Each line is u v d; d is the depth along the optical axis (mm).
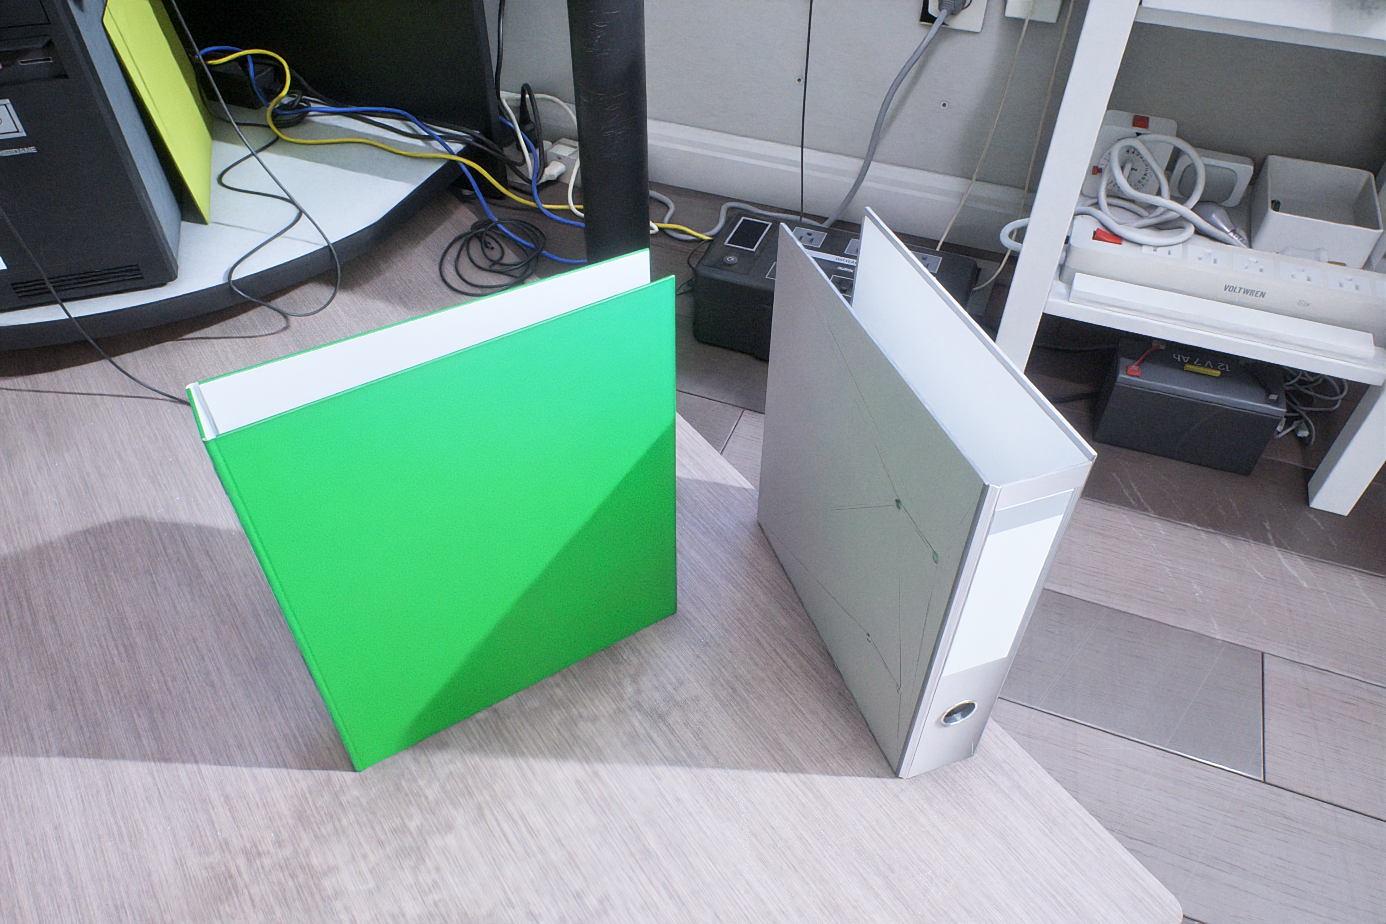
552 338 596
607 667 822
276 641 839
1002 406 619
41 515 939
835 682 813
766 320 1069
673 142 1344
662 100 1320
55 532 924
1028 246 889
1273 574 899
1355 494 930
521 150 1343
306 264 1080
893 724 734
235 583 882
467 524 654
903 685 700
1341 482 927
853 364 654
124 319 1010
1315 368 872
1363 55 995
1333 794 749
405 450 587
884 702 741
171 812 731
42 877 697
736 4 1198
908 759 733
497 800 739
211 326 1149
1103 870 705
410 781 749
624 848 714
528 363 597
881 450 644
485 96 1245
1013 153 1192
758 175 1326
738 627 851
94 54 909
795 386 763
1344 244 946
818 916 680
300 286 1207
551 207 1330
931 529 603
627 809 734
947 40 1134
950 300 649
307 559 597
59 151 909
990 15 1100
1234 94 1061
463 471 622
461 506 640
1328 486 935
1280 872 707
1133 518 947
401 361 600
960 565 578
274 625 850
